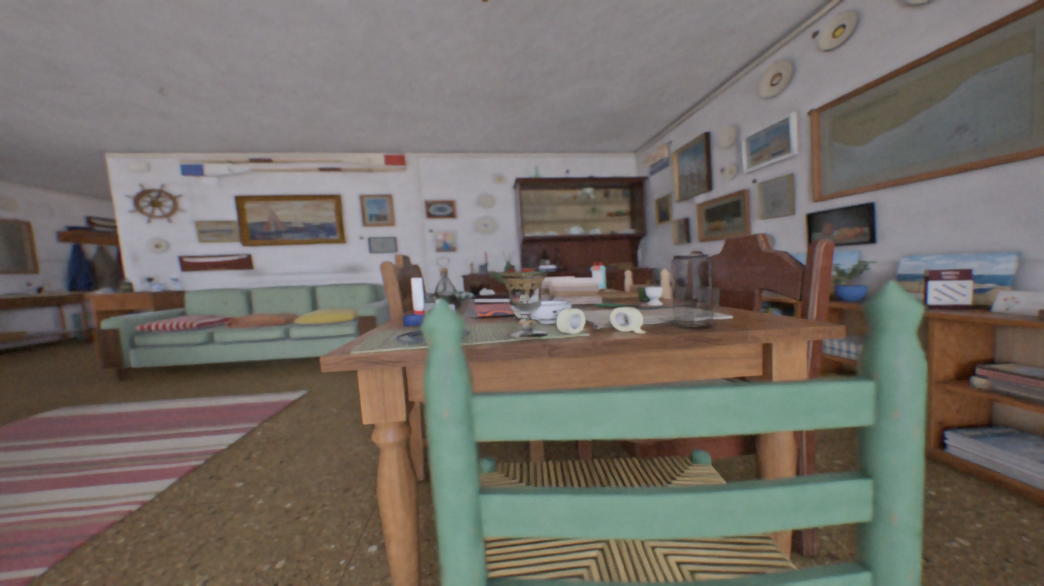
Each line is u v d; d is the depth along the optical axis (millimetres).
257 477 1202
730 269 998
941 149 1247
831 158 1633
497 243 3541
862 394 256
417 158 3393
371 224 3375
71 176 3739
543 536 258
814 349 756
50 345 4032
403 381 559
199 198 3204
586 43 1830
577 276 3194
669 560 405
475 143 3208
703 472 585
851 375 1520
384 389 553
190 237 3220
